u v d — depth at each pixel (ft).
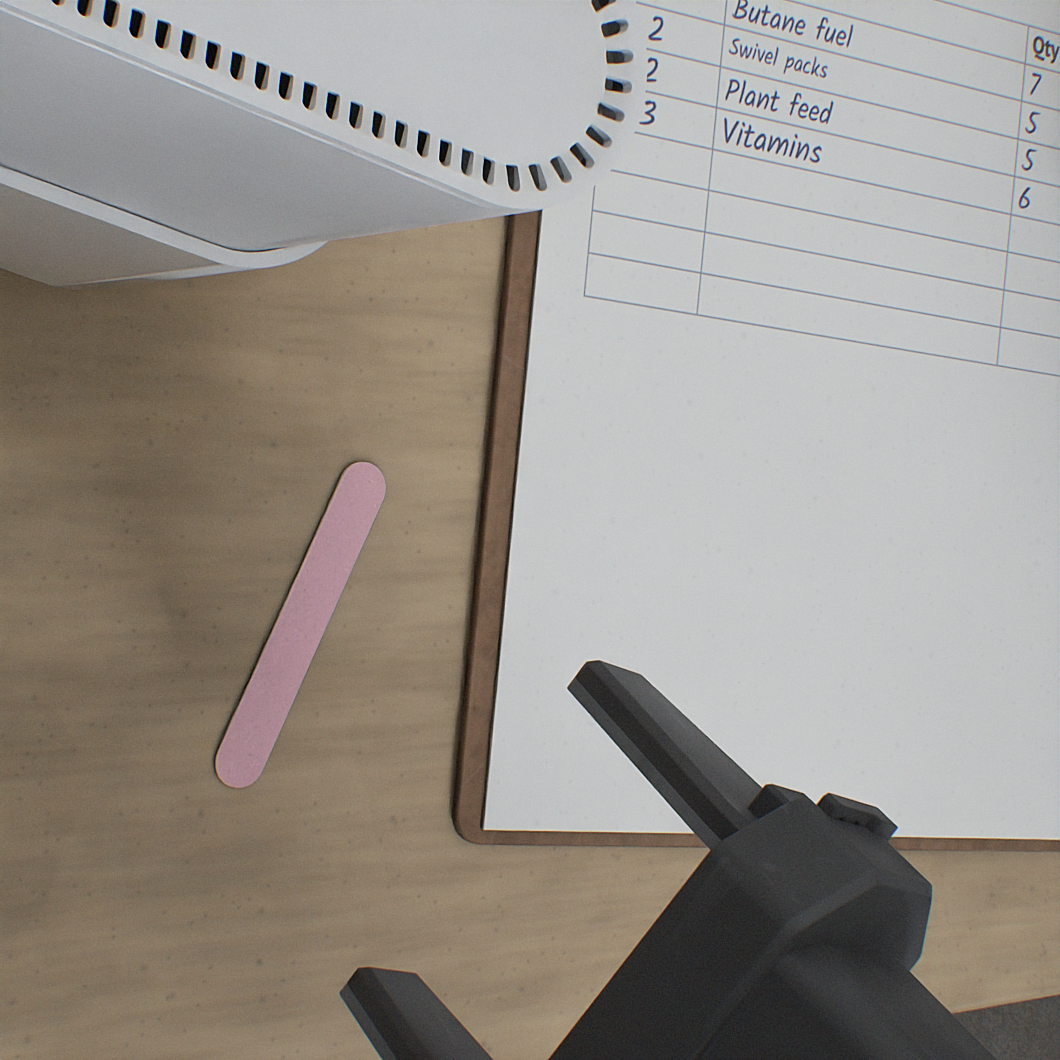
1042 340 2.173
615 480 1.917
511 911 1.896
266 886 1.774
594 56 1.171
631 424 1.923
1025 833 2.190
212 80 1.053
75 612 1.681
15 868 1.665
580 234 1.887
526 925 1.905
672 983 1.403
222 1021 1.759
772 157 1.991
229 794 1.754
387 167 1.115
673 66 1.930
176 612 1.724
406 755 1.836
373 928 1.827
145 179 1.278
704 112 1.949
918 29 2.073
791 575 2.022
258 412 1.753
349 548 1.796
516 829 1.879
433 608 1.844
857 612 2.065
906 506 2.091
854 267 2.046
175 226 1.388
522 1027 1.907
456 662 1.857
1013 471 2.161
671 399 1.944
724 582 1.983
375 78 1.104
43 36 1.034
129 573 1.702
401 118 1.113
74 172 1.306
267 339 1.754
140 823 1.716
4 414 1.645
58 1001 1.687
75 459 1.676
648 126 1.919
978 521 2.139
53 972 1.684
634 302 1.919
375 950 1.829
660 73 1.923
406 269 1.817
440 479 1.842
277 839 1.778
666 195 1.932
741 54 1.968
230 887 1.758
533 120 1.153
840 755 2.062
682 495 1.955
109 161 1.255
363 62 1.100
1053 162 2.171
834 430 2.041
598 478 1.907
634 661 1.935
